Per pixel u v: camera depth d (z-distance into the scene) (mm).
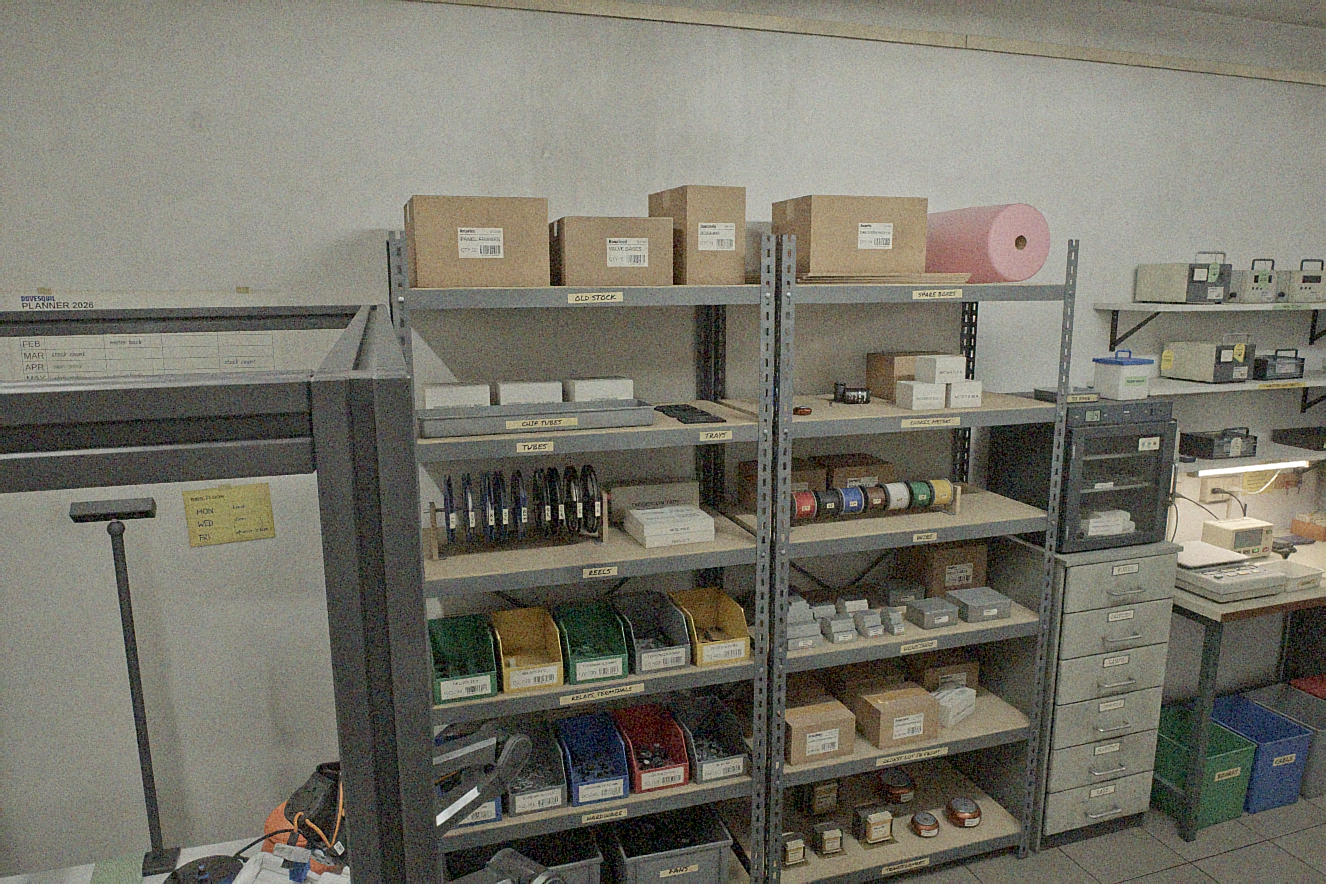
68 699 2248
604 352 2523
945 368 2393
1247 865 2669
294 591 2375
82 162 2057
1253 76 3046
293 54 2154
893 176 2705
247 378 352
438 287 1950
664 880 2378
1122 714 2724
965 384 2422
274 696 2407
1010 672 2812
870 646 2412
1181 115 2998
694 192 2118
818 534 2345
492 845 2555
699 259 2151
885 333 2790
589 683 2190
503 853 1058
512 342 2439
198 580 2296
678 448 2643
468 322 2394
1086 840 2808
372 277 2299
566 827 2224
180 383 341
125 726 2302
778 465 2227
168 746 2344
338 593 372
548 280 2027
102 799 2315
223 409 346
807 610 2431
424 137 2279
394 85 2236
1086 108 2876
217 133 2133
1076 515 2585
